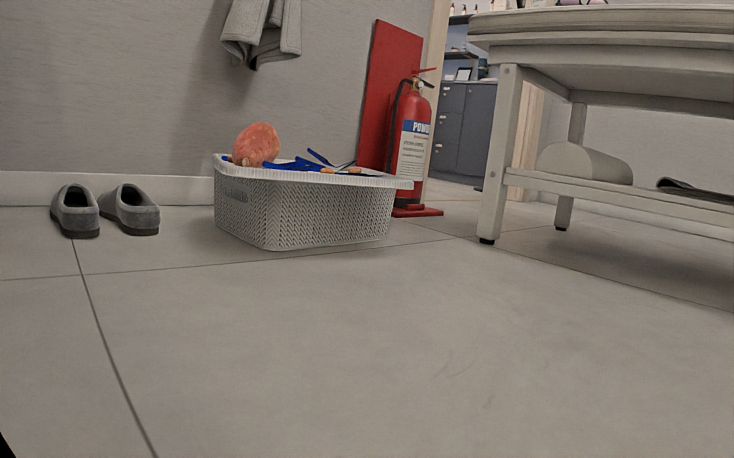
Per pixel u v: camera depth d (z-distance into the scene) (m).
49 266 0.471
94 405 0.252
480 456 0.286
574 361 0.465
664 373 0.437
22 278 0.415
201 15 0.969
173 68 0.946
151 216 0.707
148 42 0.883
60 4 0.708
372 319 0.529
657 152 2.139
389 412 0.334
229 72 1.064
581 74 1.228
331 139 1.369
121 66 0.846
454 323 0.550
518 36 0.987
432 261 0.859
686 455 0.282
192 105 1.005
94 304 0.407
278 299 0.544
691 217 0.764
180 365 0.340
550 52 0.975
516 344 0.503
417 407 0.347
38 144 0.733
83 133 0.808
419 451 0.286
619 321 0.613
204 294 0.512
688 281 0.922
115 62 0.833
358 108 1.430
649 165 2.171
